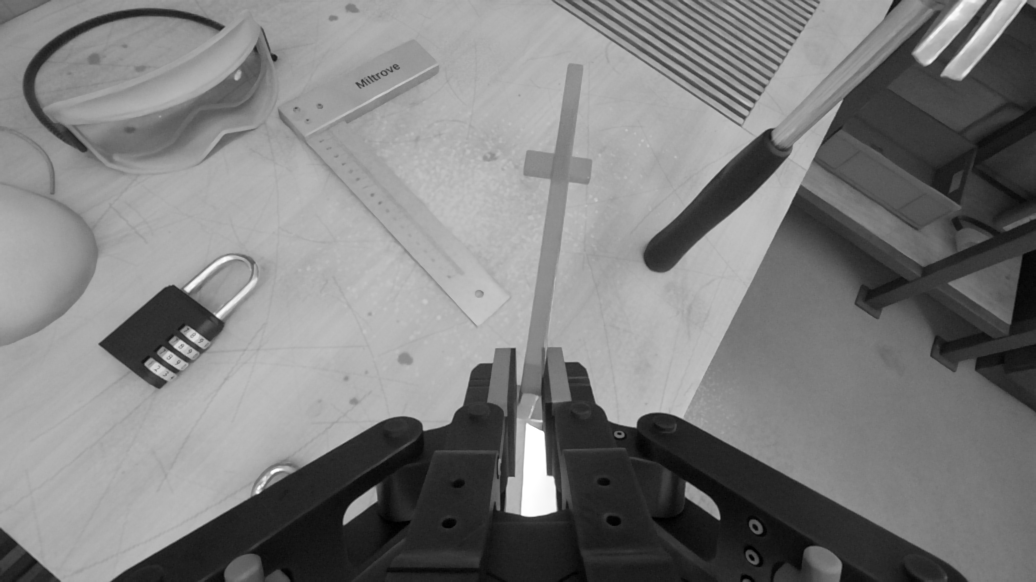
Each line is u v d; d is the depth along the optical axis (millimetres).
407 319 394
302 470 96
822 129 584
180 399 340
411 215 426
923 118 1533
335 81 454
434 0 543
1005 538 1395
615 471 87
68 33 430
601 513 77
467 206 446
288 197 415
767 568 85
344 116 444
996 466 1484
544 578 73
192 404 340
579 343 414
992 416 1554
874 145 1594
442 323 398
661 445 102
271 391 353
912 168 1598
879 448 1431
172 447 327
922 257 1465
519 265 433
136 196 390
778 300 1571
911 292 1488
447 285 408
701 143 536
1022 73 1497
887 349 1578
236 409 344
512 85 515
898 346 1591
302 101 439
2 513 297
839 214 1472
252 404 347
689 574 73
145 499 313
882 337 1593
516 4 566
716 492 92
